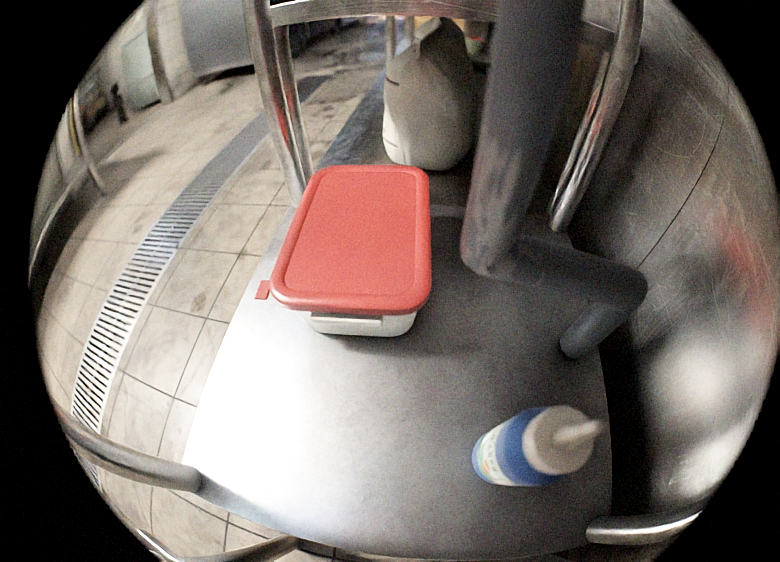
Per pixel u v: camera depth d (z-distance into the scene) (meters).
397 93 0.551
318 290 0.310
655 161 0.309
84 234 0.804
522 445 0.186
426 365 0.371
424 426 0.323
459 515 0.258
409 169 0.446
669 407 0.243
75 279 0.653
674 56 0.206
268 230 0.776
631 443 0.293
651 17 0.211
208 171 0.995
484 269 0.238
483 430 0.318
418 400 0.342
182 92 1.853
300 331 0.397
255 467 0.281
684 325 0.248
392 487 0.279
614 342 0.393
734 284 0.172
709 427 0.163
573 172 0.435
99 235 0.791
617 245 0.413
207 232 0.775
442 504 0.266
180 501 0.346
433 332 0.400
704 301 0.219
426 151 0.626
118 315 0.585
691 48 0.156
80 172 0.758
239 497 0.254
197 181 0.959
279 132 0.429
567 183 0.457
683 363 0.238
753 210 0.136
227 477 0.268
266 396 0.337
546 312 0.419
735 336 0.161
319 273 0.324
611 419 0.356
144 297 0.627
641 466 0.255
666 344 0.275
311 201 0.401
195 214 0.835
